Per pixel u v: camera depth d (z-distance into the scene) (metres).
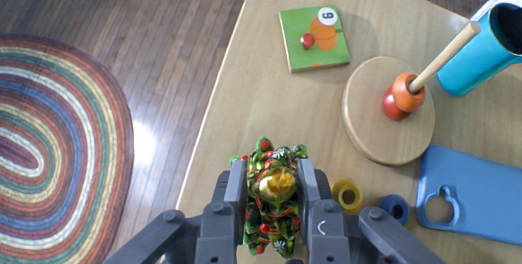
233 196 0.119
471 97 0.280
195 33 1.336
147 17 1.376
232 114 0.287
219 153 0.278
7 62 1.374
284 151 0.173
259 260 0.254
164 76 1.292
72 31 1.393
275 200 0.128
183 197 0.270
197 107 1.249
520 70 0.285
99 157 1.213
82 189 1.182
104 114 1.260
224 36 1.324
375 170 0.267
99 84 1.298
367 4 0.311
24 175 1.209
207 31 1.335
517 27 0.210
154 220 0.104
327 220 0.101
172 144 1.216
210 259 0.080
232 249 0.084
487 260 0.238
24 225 1.150
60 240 1.130
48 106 1.289
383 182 0.264
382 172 0.267
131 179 1.189
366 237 0.098
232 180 0.130
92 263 1.103
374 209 0.102
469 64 0.232
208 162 0.277
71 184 1.189
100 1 1.427
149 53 1.325
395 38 0.299
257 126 0.283
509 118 0.272
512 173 0.247
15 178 1.207
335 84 0.289
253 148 0.278
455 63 0.251
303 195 0.122
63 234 1.136
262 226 0.161
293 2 0.314
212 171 0.274
